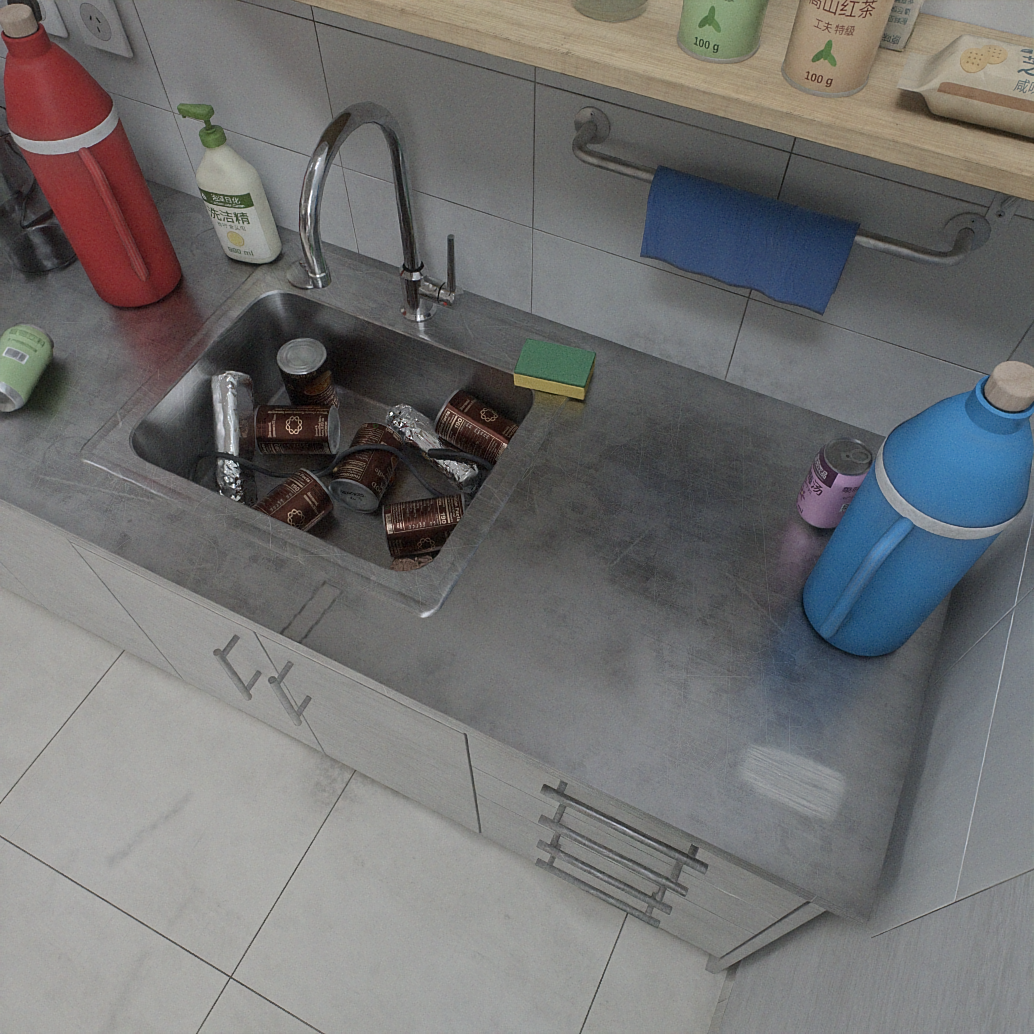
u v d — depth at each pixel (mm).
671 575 1034
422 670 967
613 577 1033
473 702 947
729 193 906
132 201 1164
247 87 1189
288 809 1718
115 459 1125
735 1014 1350
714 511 1085
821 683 959
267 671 1328
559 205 1102
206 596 1018
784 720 936
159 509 1085
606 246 1118
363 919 1609
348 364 1367
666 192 927
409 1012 1526
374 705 1197
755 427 1159
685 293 1119
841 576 900
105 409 1175
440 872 1654
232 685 1527
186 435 1254
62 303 1287
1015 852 626
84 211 1137
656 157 987
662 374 1211
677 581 1030
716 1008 1519
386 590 1018
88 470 1119
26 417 1167
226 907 1620
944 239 902
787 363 1131
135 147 1400
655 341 1208
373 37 1036
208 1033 1509
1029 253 879
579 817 1161
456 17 753
